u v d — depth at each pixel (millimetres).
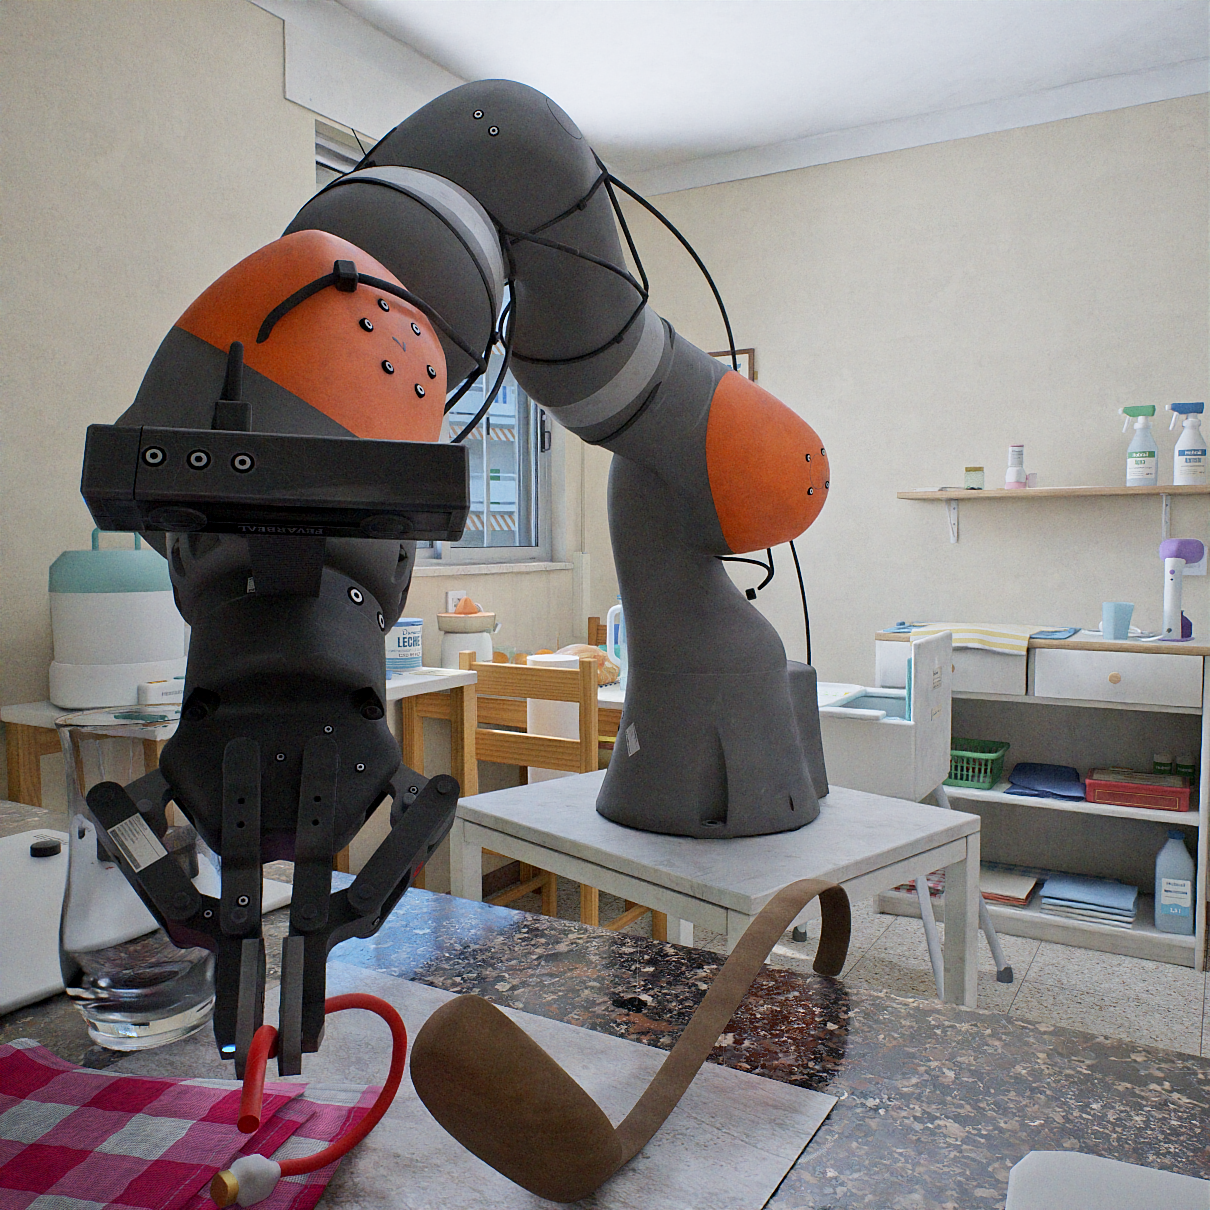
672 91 3157
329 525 370
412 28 2761
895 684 3115
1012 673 2947
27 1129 395
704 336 3814
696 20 2723
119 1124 398
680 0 2621
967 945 1119
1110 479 3171
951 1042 491
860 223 3508
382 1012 389
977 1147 407
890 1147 407
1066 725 3251
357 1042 490
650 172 3822
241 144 2468
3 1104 412
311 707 395
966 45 2866
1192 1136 414
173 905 340
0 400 2004
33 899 668
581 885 2407
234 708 389
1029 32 2793
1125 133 3102
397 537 383
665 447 988
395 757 393
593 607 3892
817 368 3609
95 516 352
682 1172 389
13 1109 409
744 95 3187
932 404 3422
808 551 3660
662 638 1090
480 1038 318
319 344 452
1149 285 3092
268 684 384
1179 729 3096
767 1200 373
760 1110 431
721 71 3022
